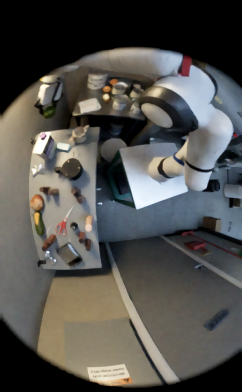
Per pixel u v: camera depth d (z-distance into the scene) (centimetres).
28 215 51.5
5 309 12.2
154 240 175.0
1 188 24.1
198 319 44.0
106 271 98.6
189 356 21.4
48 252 59.9
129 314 53.0
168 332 39.6
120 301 64.9
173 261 115.9
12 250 31.2
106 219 160.9
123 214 167.7
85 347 23.1
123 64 6.9
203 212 223.4
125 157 64.1
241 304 41.2
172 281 84.9
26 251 44.5
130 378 11.0
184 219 207.1
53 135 48.3
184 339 32.8
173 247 149.4
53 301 51.7
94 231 70.1
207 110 13.0
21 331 12.8
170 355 24.6
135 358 21.1
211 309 48.5
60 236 62.9
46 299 50.5
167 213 191.9
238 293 52.3
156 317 51.5
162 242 167.0
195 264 105.0
